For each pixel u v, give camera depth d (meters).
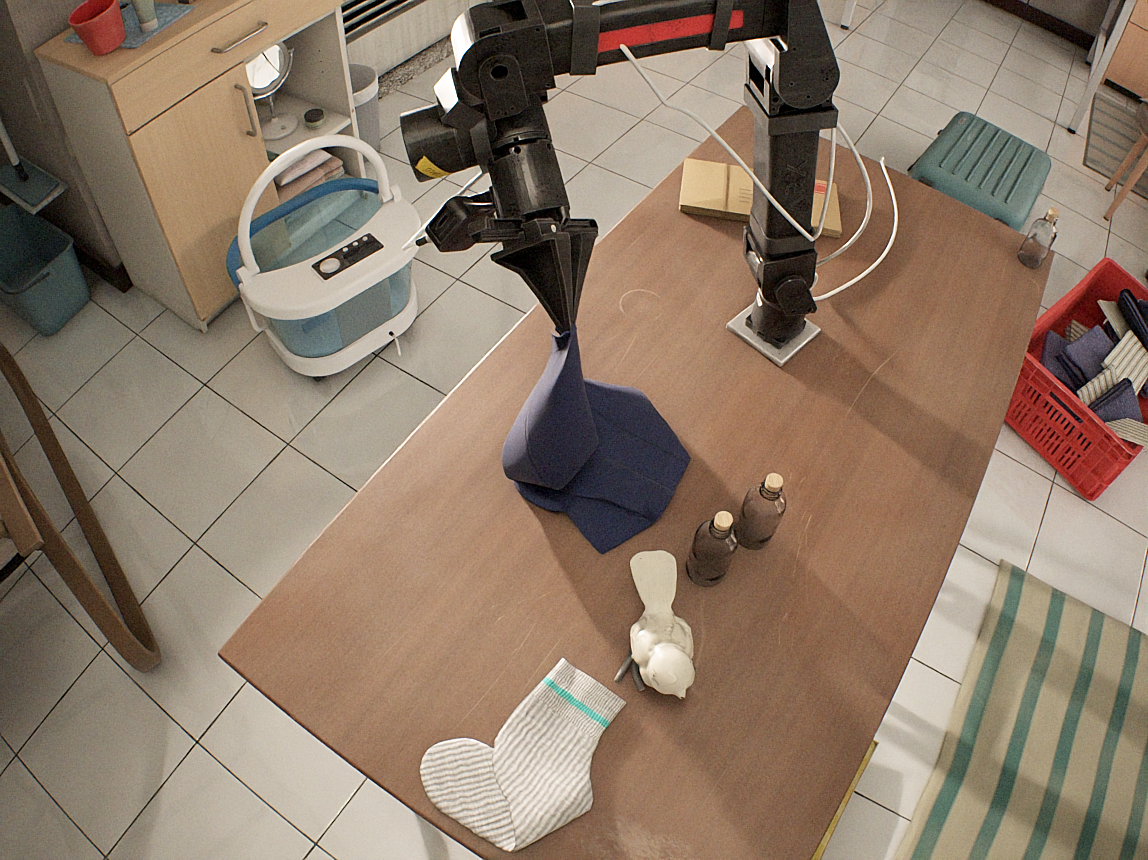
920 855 1.282
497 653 0.720
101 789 1.238
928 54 2.927
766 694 0.713
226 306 1.895
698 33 0.577
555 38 0.555
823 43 0.586
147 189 1.455
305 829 1.255
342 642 0.713
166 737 1.314
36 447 1.636
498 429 0.855
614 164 2.294
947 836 1.302
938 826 1.313
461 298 1.956
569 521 0.800
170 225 1.559
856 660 0.735
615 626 0.742
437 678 0.702
